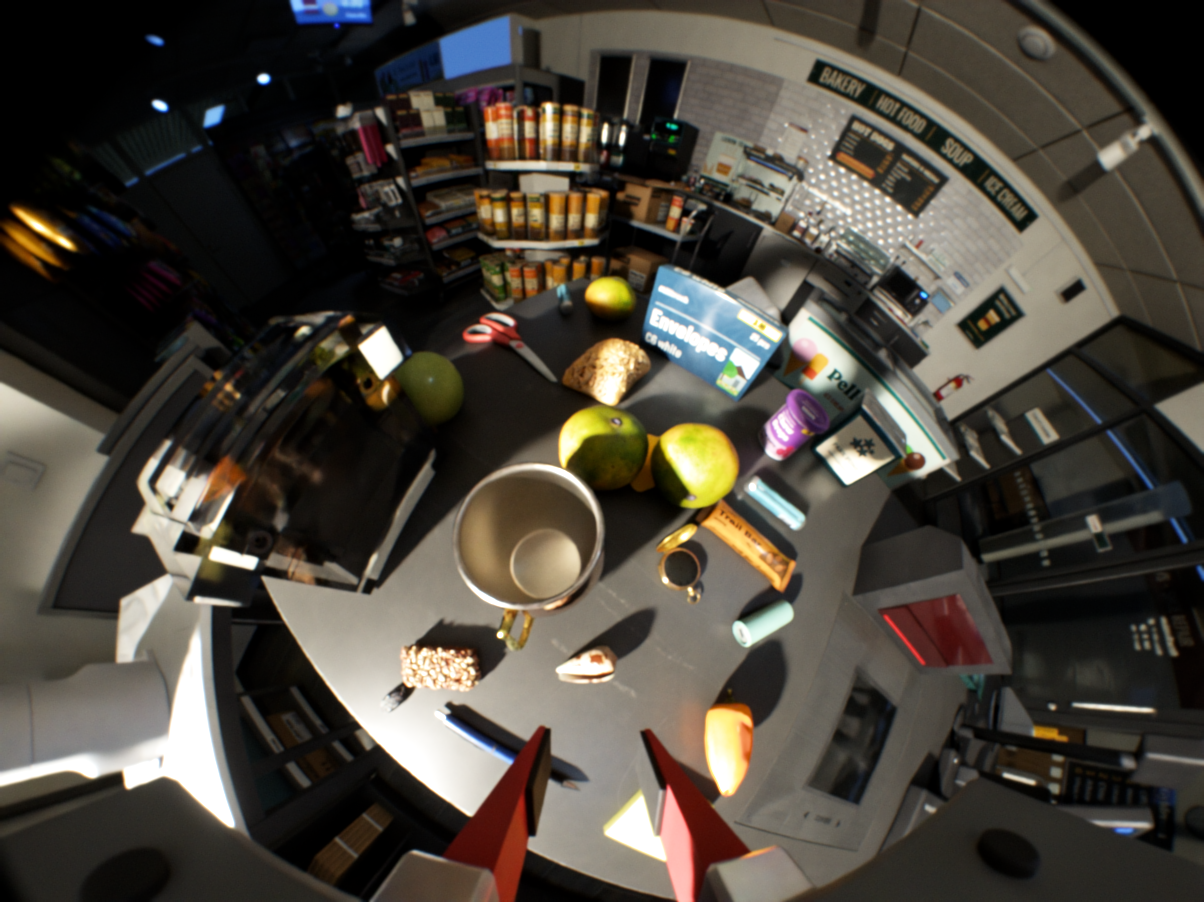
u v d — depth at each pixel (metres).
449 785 0.155
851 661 0.247
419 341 1.358
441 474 0.223
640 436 0.200
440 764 0.159
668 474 0.201
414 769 0.152
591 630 0.213
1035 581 0.658
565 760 0.180
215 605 0.137
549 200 0.629
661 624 0.223
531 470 0.145
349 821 0.538
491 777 0.165
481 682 0.186
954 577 0.149
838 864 0.170
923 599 0.191
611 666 0.184
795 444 0.265
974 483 1.356
